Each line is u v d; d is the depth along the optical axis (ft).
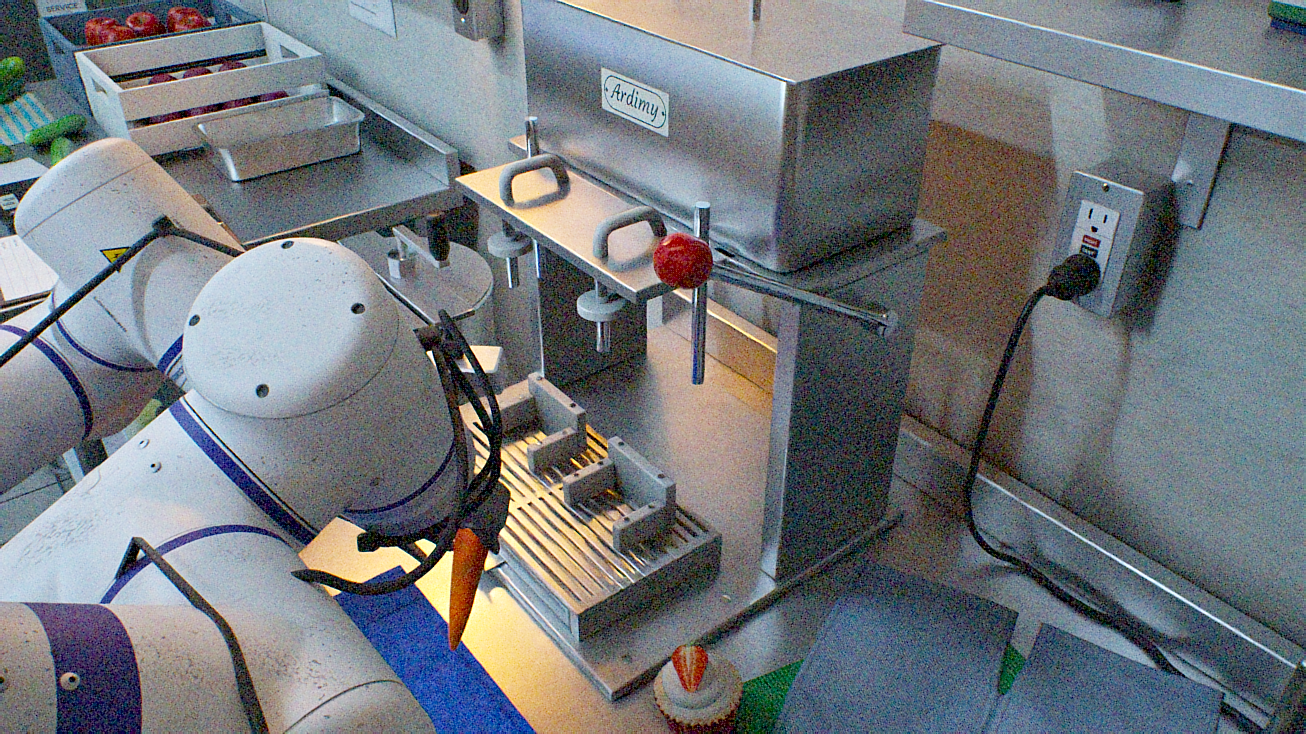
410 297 4.315
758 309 4.068
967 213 3.101
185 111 6.126
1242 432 2.647
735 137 2.468
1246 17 1.987
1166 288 2.677
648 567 2.913
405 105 6.077
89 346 2.341
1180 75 1.758
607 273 2.511
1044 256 2.938
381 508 1.891
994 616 2.928
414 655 2.809
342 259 1.613
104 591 1.457
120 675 1.123
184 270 2.215
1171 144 2.537
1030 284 3.008
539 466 3.251
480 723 2.623
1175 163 2.546
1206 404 2.699
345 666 1.319
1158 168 2.584
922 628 2.885
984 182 3.014
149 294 2.197
